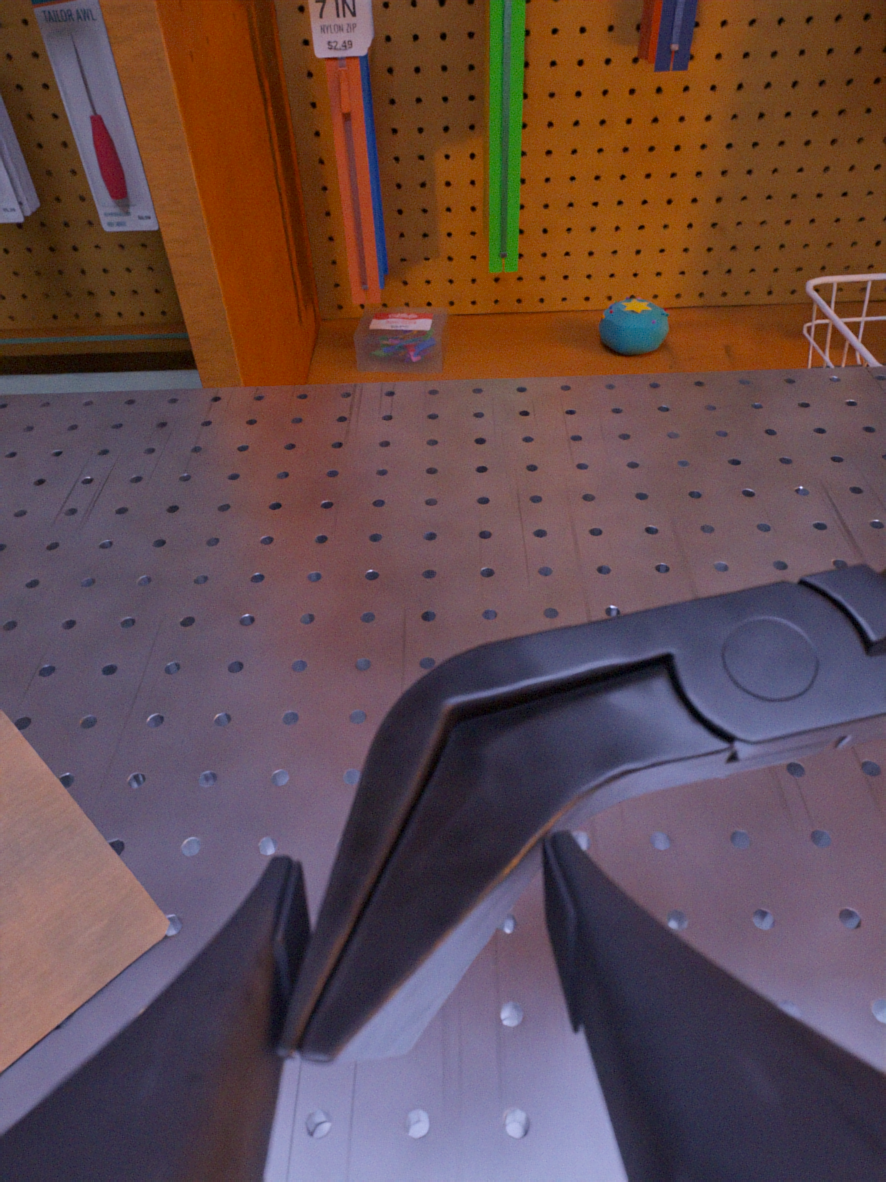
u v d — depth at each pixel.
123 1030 0.082
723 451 0.410
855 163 0.811
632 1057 0.076
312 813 0.270
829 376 0.459
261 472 0.413
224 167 0.561
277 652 0.323
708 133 0.795
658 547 0.359
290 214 0.776
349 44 0.616
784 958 0.230
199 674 0.316
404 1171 0.198
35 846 0.263
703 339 0.863
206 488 0.405
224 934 0.097
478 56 0.753
